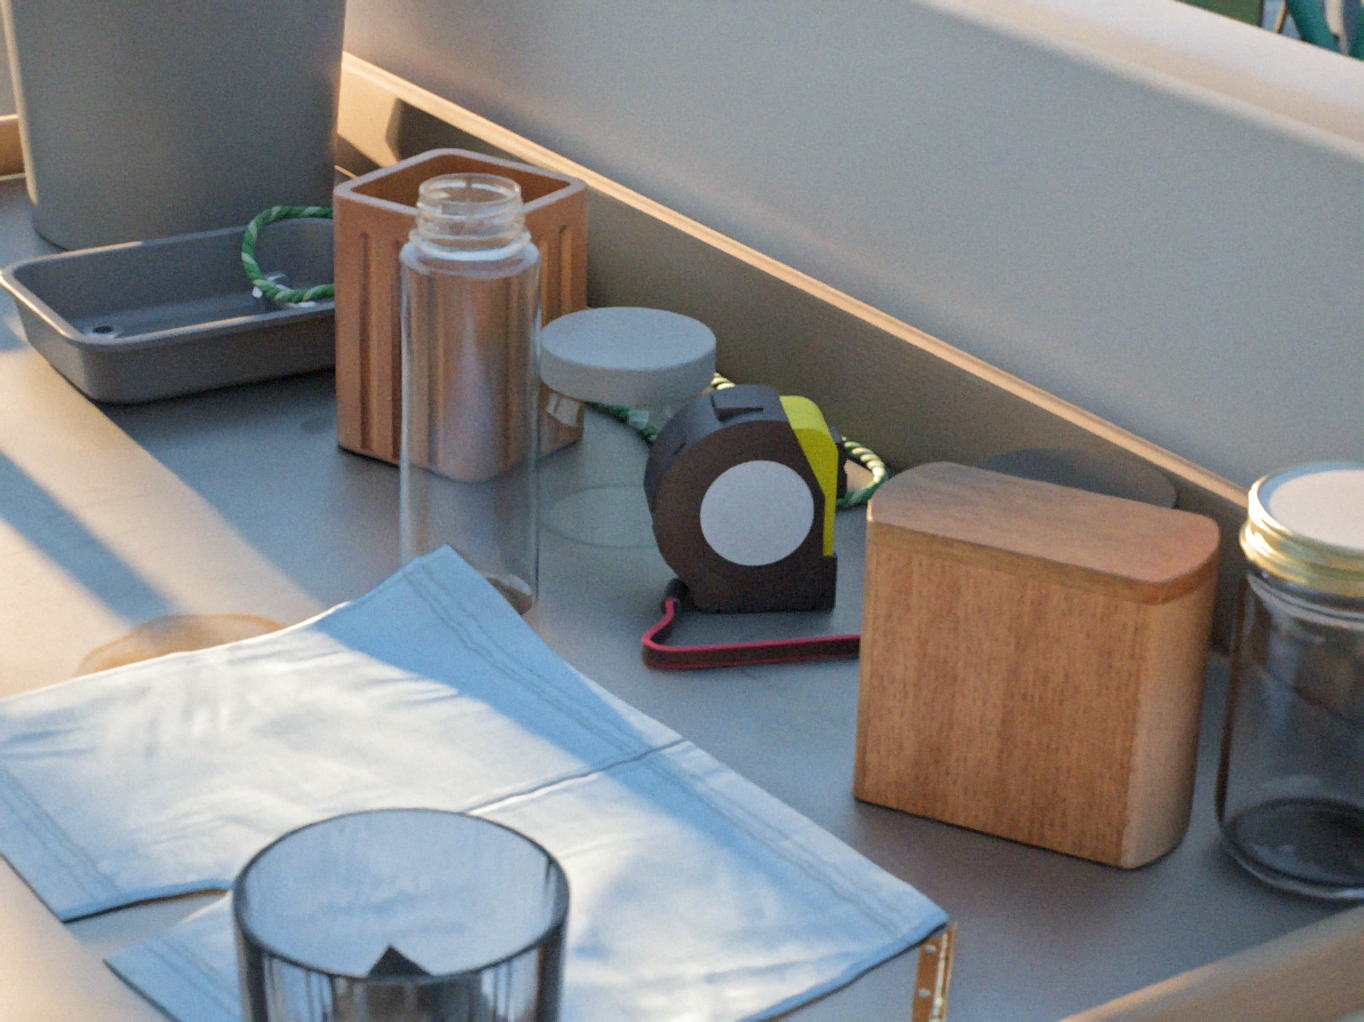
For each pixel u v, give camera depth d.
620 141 1.456
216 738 1.054
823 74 1.314
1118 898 0.979
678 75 1.404
